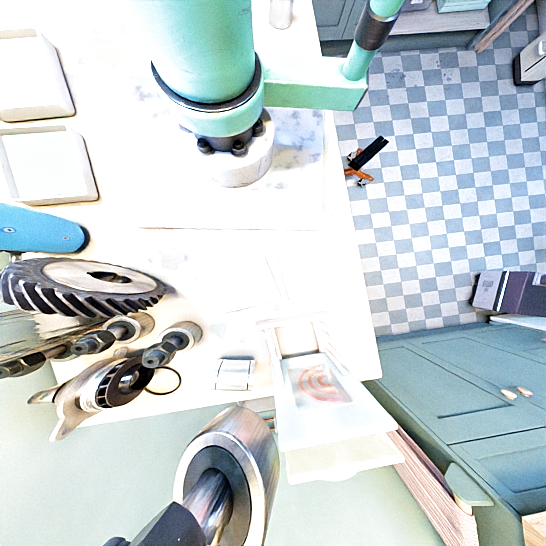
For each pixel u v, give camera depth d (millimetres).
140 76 219
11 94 209
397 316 1204
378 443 146
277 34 235
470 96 1139
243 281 242
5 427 199
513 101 1157
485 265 1218
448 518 429
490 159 1173
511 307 1008
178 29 90
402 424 614
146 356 171
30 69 209
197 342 254
